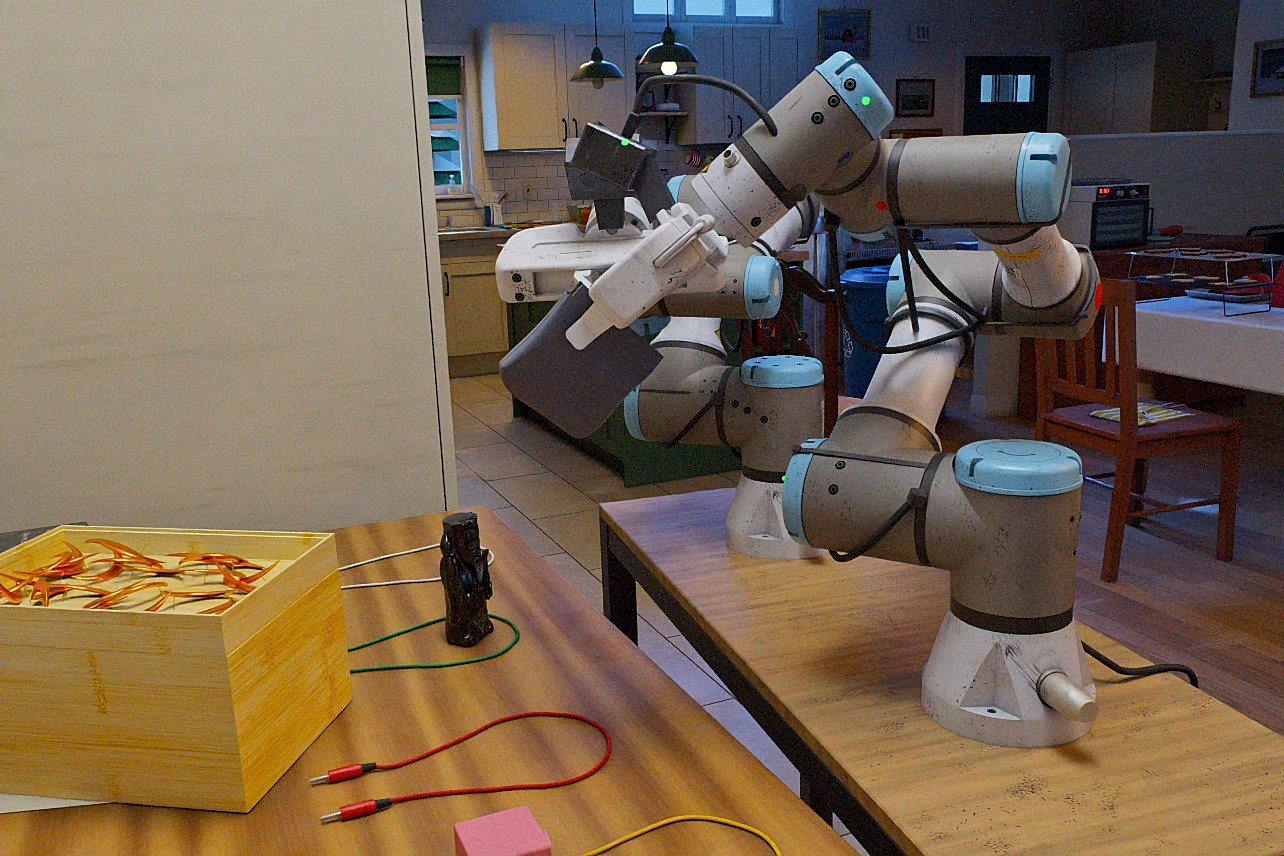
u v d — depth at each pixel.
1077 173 5.422
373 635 1.081
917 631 1.007
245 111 1.327
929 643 0.982
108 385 1.327
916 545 0.835
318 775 0.834
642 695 0.941
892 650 0.971
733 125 7.697
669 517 1.353
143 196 1.301
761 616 1.052
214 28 1.296
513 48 6.983
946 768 0.783
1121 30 9.349
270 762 0.816
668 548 1.245
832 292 3.240
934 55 8.648
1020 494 0.780
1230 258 3.479
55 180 1.261
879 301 5.195
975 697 0.821
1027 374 5.462
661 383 1.236
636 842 0.738
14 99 1.230
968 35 8.738
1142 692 0.881
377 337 1.445
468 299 6.928
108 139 1.275
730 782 0.805
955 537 0.813
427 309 1.465
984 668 0.815
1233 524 3.506
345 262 1.410
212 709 0.770
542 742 0.870
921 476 0.833
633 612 1.426
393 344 1.456
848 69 0.744
